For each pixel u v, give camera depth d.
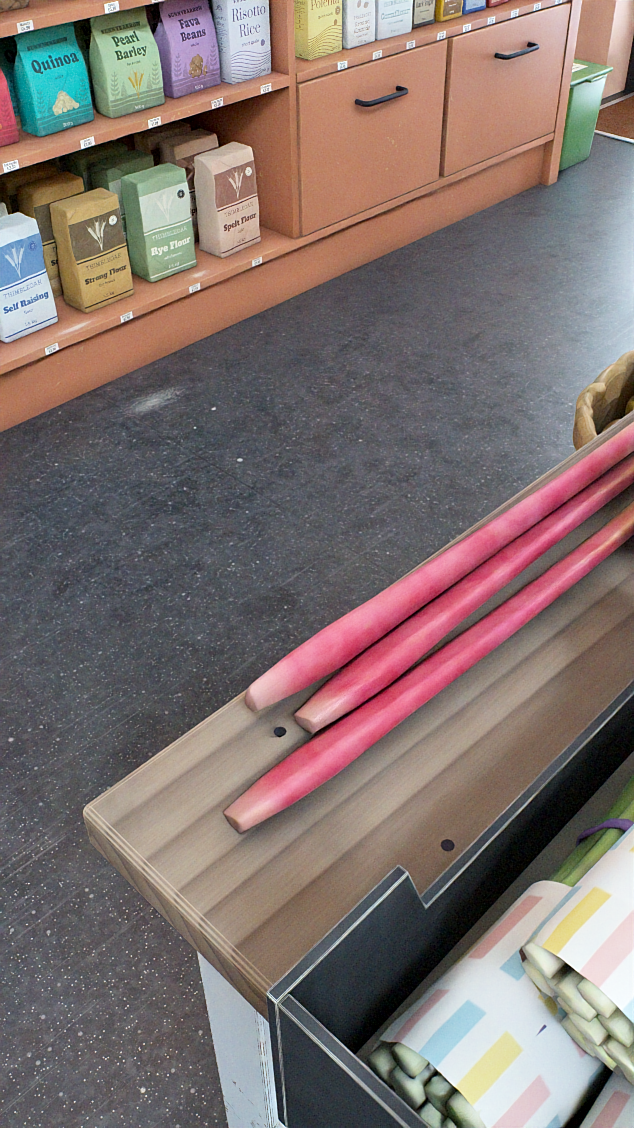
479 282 2.557
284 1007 0.297
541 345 2.311
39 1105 1.084
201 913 0.428
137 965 1.202
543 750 0.491
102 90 1.929
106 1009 1.163
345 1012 0.347
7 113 1.815
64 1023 1.151
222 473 1.950
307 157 2.290
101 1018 1.155
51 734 1.469
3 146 1.840
